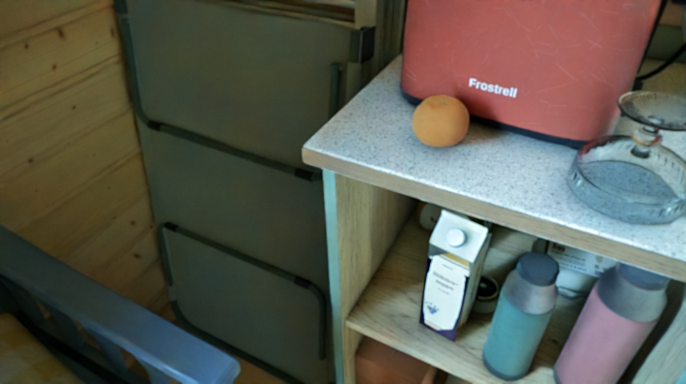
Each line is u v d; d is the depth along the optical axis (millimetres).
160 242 1198
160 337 616
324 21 842
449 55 548
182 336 617
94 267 1118
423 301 770
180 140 1037
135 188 1159
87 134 1004
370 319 819
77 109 963
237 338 1291
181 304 1355
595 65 474
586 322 626
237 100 905
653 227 443
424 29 551
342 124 593
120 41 1005
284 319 1145
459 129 521
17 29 821
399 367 914
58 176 969
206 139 957
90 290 670
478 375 736
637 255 432
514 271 645
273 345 1218
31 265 697
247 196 1009
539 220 461
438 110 518
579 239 451
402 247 949
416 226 995
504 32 500
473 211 493
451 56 547
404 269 905
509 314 644
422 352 769
